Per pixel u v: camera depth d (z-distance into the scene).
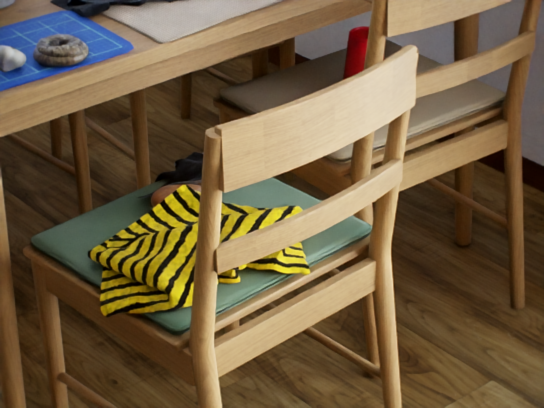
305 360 2.710
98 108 3.707
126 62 2.241
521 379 2.639
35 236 2.289
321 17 2.557
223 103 2.748
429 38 3.399
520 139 2.696
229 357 2.091
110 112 3.684
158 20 2.361
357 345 2.748
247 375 2.673
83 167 2.990
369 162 2.471
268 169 1.900
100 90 2.305
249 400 2.606
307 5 2.441
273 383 2.649
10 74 2.184
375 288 2.282
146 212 2.329
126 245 2.213
